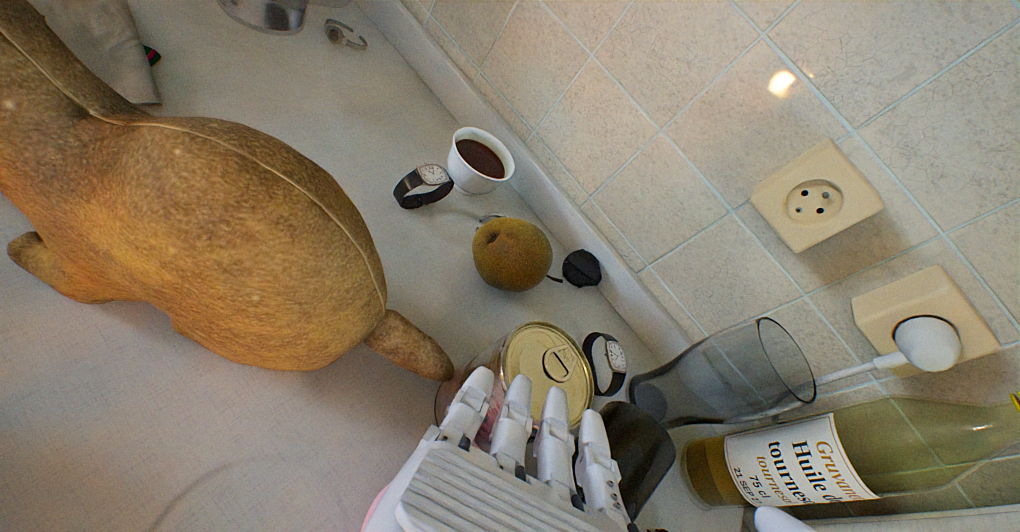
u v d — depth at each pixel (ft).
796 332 1.258
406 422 0.945
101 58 0.945
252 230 0.553
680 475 1.328
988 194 0.855
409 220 1.276
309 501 0.764
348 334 0.744
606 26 1.226
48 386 0.642
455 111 1.686
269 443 0.779
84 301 0.697
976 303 0.945
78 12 0.958
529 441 0.807
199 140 0.540
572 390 0.814
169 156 0.522
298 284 0.613
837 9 0.891
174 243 0.530
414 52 1.687
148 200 0.514
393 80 1.619
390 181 1.320
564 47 1.337
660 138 1.271
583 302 1.526
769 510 0.385
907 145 0.913
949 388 1.052
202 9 1.269
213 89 1.133
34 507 0.564
